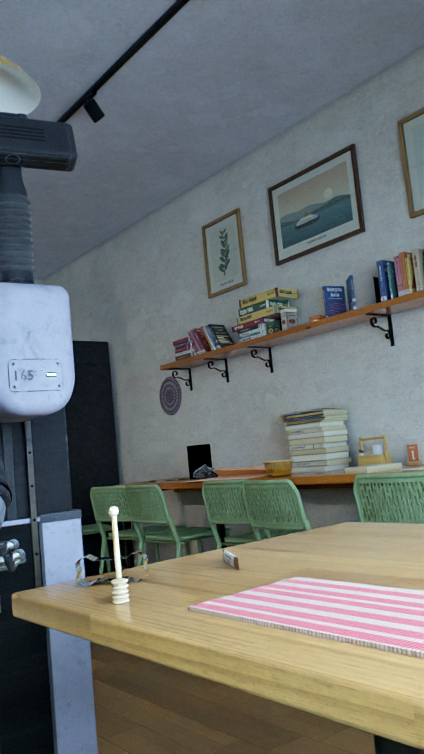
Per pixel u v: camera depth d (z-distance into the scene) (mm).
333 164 3952
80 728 1214
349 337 3887
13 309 1065
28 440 1230
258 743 2127
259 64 3496
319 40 3339
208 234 4877
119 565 792
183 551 5181
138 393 5655
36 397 1064
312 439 3805
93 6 2930
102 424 5789
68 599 837
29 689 1176
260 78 3630
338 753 2007
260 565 946
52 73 3397
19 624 1182
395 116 3624
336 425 3835
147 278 5528
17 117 1146
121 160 4454
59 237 5825
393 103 3633
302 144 4158
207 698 2562
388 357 3677
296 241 4192
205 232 4904
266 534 3390
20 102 2240
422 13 3204
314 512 4116
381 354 3713
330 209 3974
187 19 3079
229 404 4732
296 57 3466
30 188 4755
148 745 2192
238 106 3902
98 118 3558
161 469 5402
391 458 3568
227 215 4688
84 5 2918
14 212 1134
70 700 1211
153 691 2696
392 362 3657
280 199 4298
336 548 1031
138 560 4193
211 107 3884
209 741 2178
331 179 3965
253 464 4544
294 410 4238
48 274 6900
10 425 1222
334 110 3955
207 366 4922
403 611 610
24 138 1130
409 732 422
